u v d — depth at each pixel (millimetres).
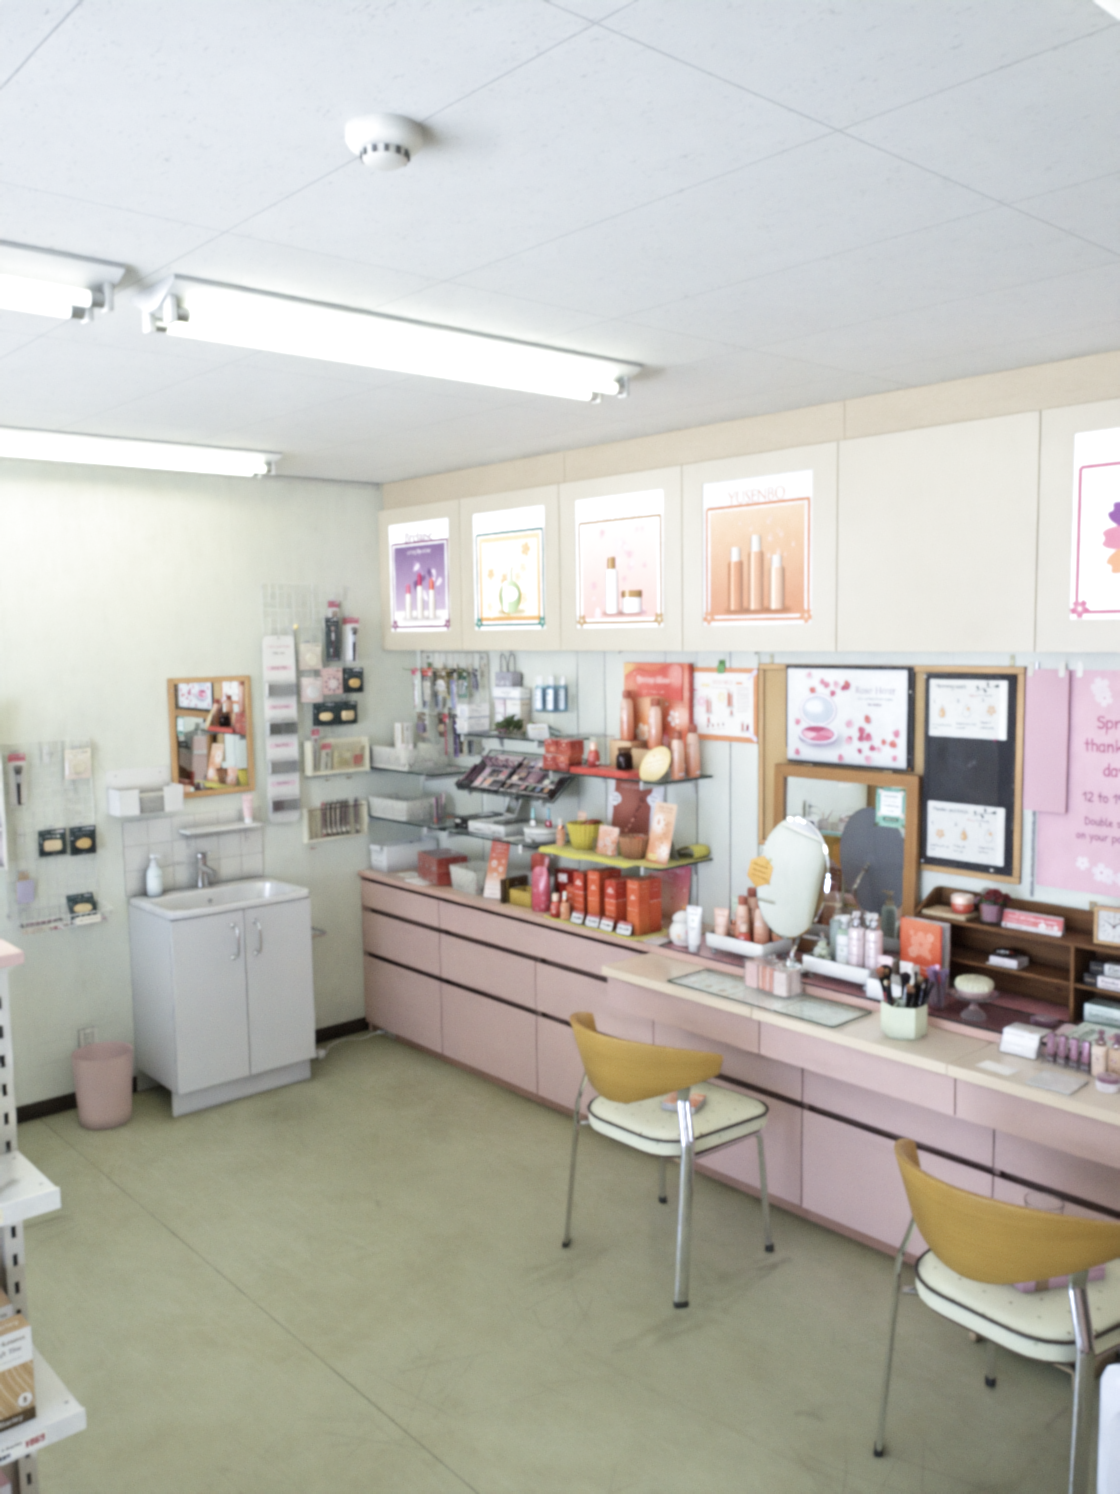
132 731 4759
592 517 4407
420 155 1715
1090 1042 2941
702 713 4320
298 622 5212
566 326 2687
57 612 4538
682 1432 2752
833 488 3611
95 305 2208
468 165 1754
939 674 3597
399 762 5401
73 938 4659
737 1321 3190
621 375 3082
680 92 1526
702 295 2453
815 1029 3323
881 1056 3198
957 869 3608
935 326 2733
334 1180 4048
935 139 1684
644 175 1802
